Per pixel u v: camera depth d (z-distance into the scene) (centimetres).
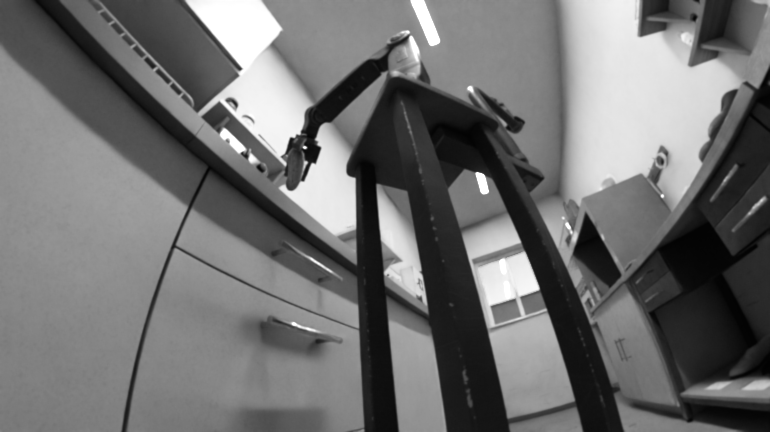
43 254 12.2
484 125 37.1
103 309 16.0
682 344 80.3
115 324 16.5
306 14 160.8
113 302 17.2
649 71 100.2
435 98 33.8
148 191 24.6
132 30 59.6
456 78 210.6
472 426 10.1
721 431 35.7
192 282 26.6
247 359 29.0
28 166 12.0
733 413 39.1
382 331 25.3
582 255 207.8
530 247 24.6
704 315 79.6
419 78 46.8
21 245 10.5
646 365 96.5
